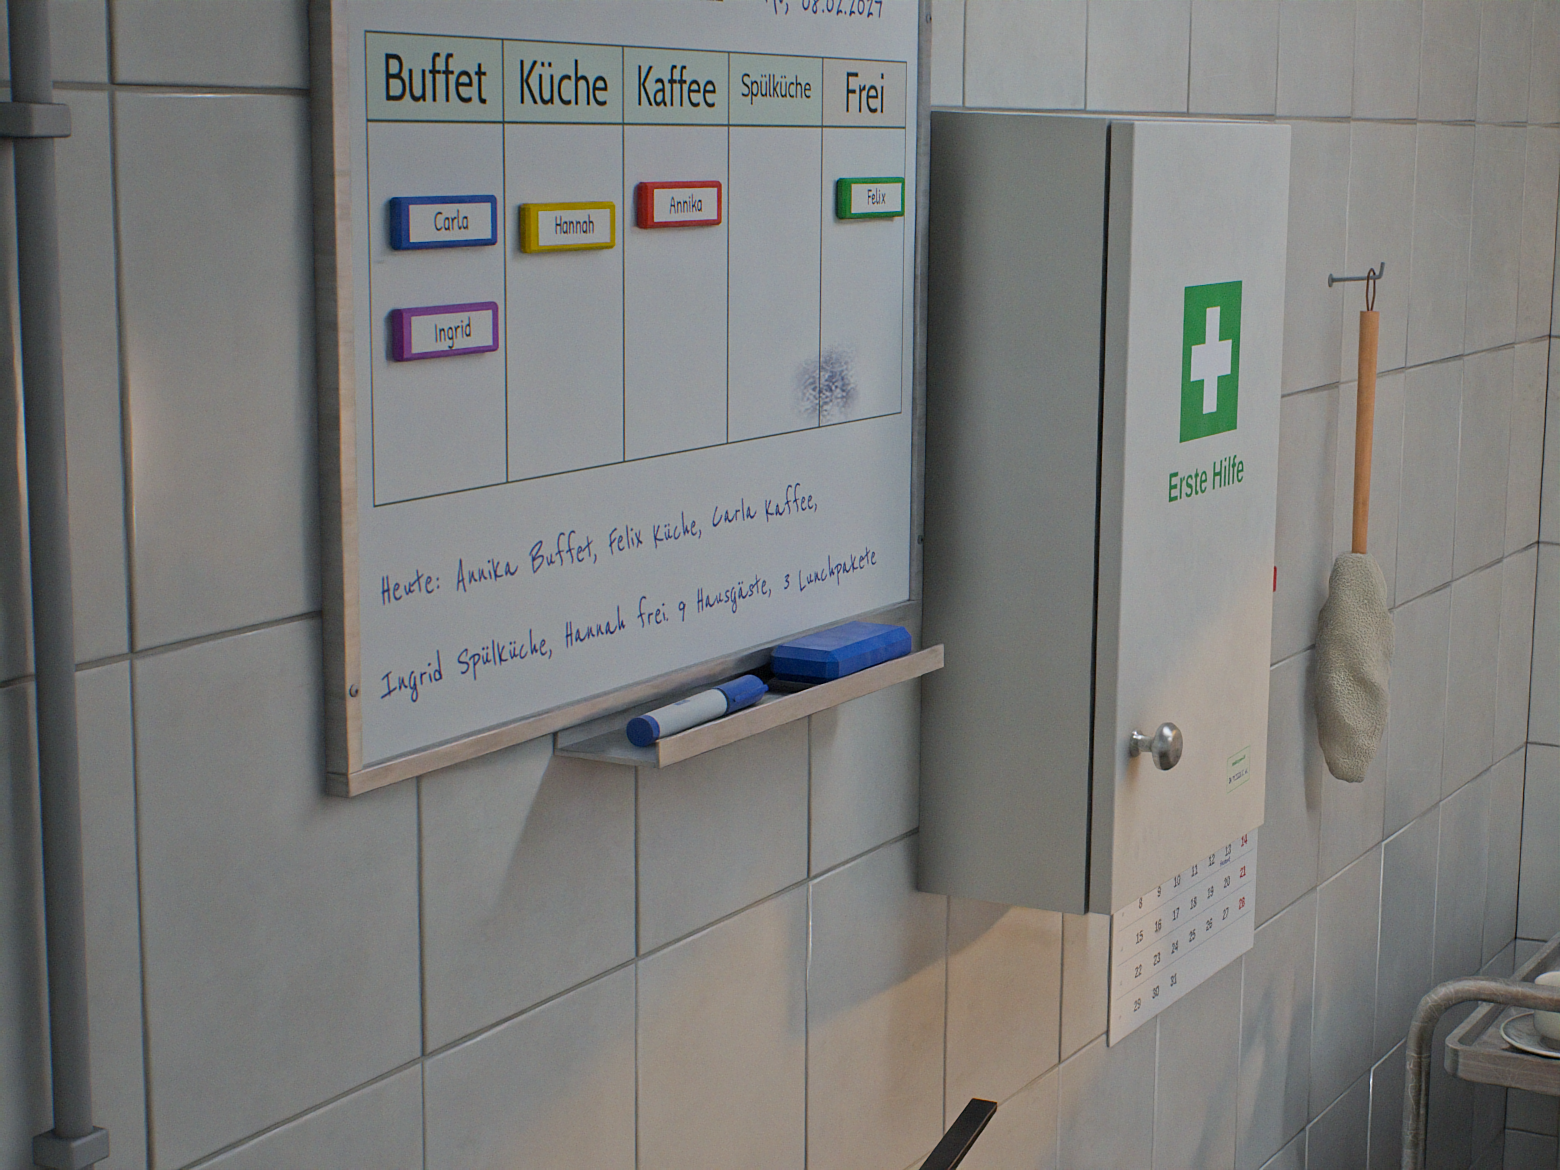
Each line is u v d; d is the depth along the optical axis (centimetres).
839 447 185.9
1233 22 243.9
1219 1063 266.8
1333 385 277.6
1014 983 222.4
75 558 125.8
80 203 124.0
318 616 141.6
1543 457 351.2
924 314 194.2
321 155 137.1
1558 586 353.0
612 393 161.2
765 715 169.0
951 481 198.9
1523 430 341.7
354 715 142.5
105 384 126.4
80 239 124.2
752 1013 185.1
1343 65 270.3
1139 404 195.4
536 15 151.1
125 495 128.5
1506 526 339.0
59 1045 125.9
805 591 183.7
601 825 166.5
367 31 138.6
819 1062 194.2
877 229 187.7
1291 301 263.9
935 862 204.2
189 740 133.7
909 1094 207.4
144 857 131.7
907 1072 206.7
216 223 131.9
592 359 159.0
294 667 140.1
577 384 158.0
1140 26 226.0
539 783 160.3
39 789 125.2
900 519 194.8
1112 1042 241.1
